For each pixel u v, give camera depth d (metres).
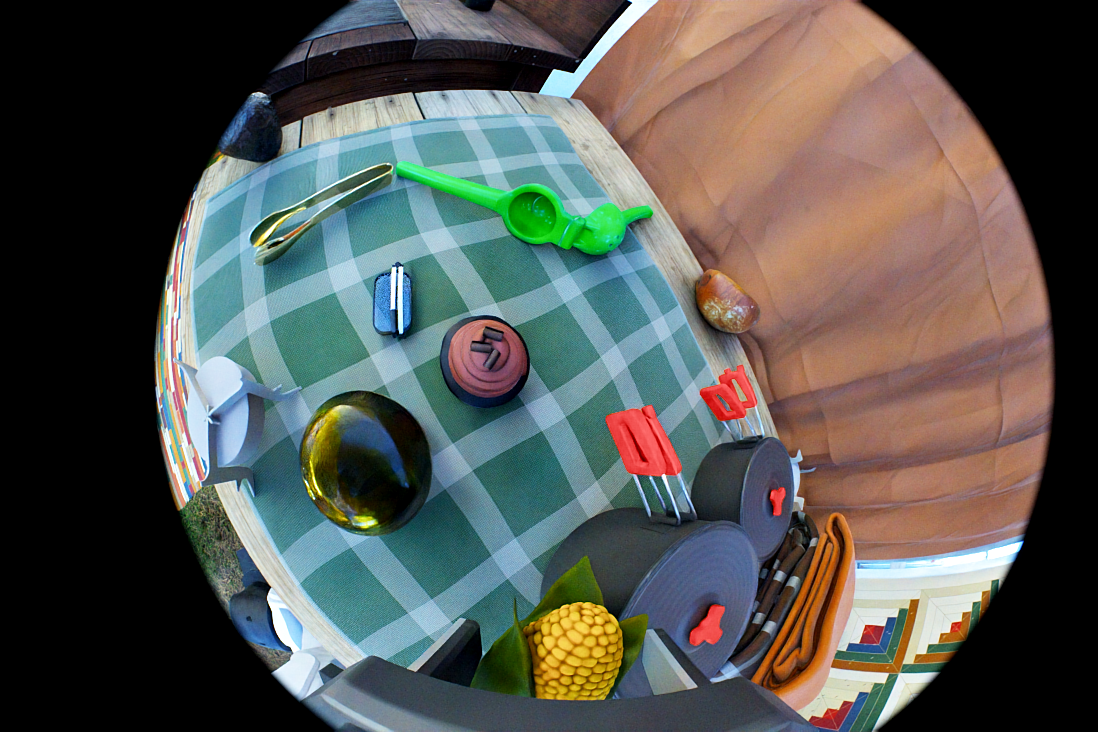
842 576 0.255
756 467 0.278
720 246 0.453
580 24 0.272
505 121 0.285
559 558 0.197
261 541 0.079
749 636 0.268
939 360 0.229
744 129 0.306
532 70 0.342
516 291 0.250
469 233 0.233
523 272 0.258
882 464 0.374
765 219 0.376
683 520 0.188
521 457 0.220
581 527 0.221
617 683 0.070
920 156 0.147
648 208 0.372
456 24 0.190
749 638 0.266
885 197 0.220
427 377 0.192
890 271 0.257
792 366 0.445
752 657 0.237
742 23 0.176
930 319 0.238
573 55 0.325
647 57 0.322
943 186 0.136
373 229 0.180
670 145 0.408
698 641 0.130
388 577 0.135
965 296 0.179
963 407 0.216
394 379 0.177
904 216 0.204
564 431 0.246
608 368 0.287
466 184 0.208
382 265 0.183
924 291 0.236
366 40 0.103
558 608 0.096
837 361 0.374
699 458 0.334
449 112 0.241
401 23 0.131
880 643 0.218
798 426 0.497
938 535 0.259
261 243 0.108
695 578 0.155
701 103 0.324
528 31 0.282
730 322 0.350
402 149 0.201
